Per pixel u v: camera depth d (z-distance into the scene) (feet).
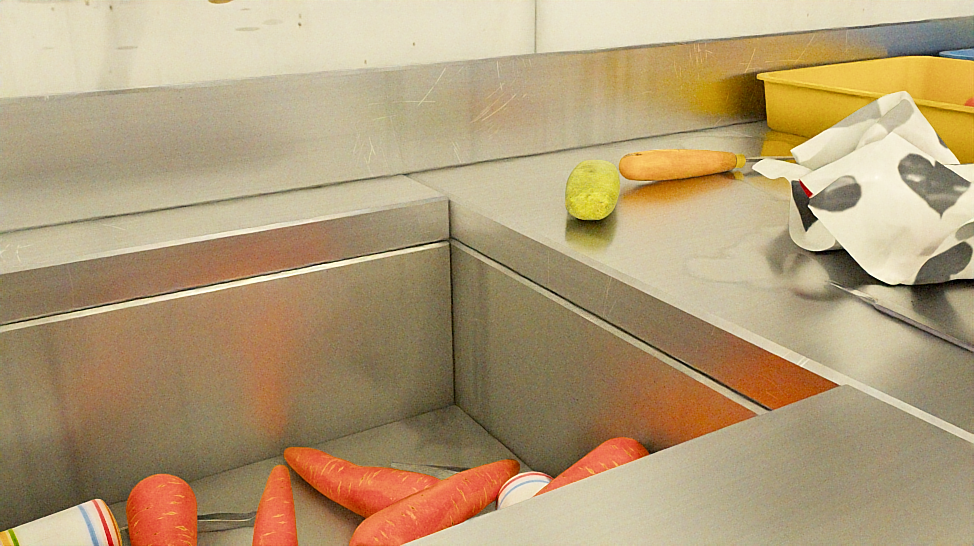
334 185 2.699
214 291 2.302
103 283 2.156
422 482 2.126
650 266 2.007
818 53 3.595
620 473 1.236
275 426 2.502
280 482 1.941
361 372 2.594
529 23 2.963
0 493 2.176
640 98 3.202
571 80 3.029
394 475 2.170
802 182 2.133
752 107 3.495
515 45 2.960
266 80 2.511
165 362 2.290
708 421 1.799
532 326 2.319
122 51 2.366
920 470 1.236
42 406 2.167
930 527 1.118
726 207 2.433
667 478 1.223
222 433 2.427
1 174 2.243
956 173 1.874
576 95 3.057
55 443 2.208
